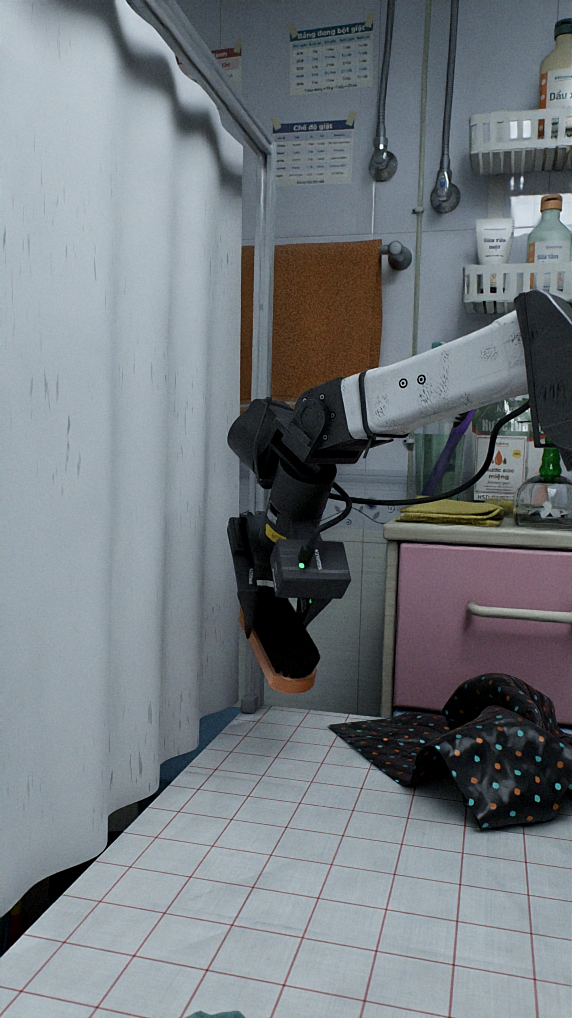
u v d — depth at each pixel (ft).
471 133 4.271
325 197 4.880
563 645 3.345
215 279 3.072
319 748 2.923
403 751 2.893
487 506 3.753
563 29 4.229
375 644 5.001
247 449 2.646
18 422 1.814
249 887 1.992
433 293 4.757
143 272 2.349
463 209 4.680
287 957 1.723
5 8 1.687
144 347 2.370
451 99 4.462
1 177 1.703
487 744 2.422
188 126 2.666
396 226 4.784
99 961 1.694
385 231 4.803
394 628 3.565
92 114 1.998
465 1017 1.555
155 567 2.462
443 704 3.492
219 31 4.974
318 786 2.596
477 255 4.678
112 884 1.990
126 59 2.222
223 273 3.147
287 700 5.176
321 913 1.889
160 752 2.732
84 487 2.032
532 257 4.359
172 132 2.494
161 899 1.930
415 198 4.745
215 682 3.276
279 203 4.956
